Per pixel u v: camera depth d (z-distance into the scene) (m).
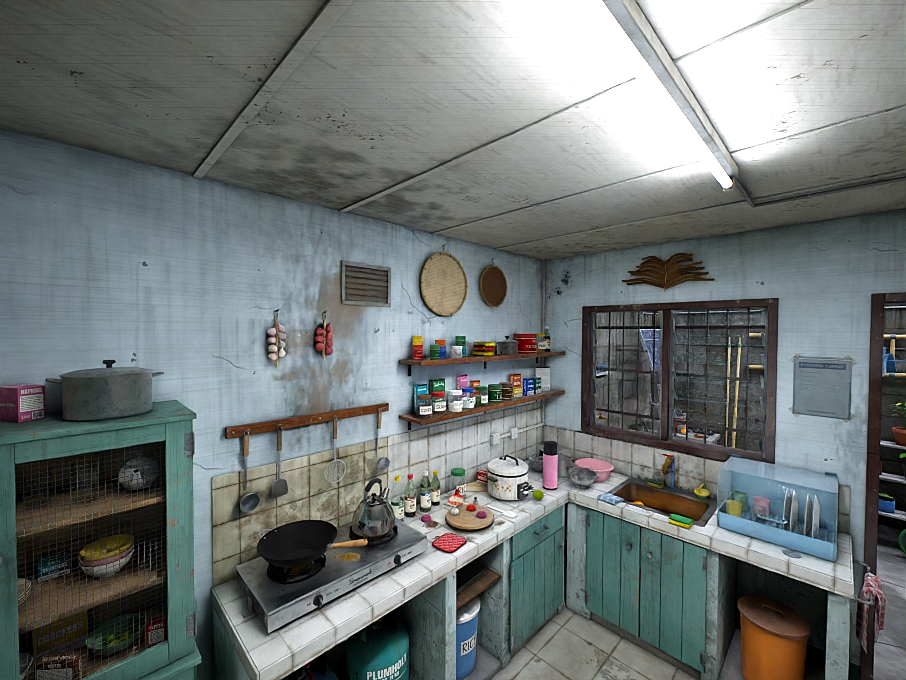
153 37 0.790
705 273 2.426
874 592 1.686
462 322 2.574
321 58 0.849
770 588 2.229
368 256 2.054
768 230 2.214
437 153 1.302
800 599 2.137
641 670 2.095
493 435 2.772
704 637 1.990
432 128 1.141
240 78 0.918
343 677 1.997
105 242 1.320
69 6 0.715
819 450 2.075
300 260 1.796
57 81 0.932
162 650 1.187
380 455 2.123
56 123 1.123
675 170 1.411
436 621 1.821
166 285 1.441
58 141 1.230
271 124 1.123
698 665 2.011
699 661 2.008
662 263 2.596
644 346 4.192
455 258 2.468
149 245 1.404
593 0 0.606
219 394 1.572
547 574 2.362
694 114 0.983
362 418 2.047
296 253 1.782
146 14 0.733
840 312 2.011
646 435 2.770
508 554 2.107
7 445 0.957
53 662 1.100
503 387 2.712
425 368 2.352
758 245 2.247
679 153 1.293
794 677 1.845
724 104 1.014
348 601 1.485
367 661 1.710
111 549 1.262
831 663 1.669
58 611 1.056
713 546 1.949
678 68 0.864
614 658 2.171
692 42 0.797
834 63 0.857
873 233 1.925
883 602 1.698
